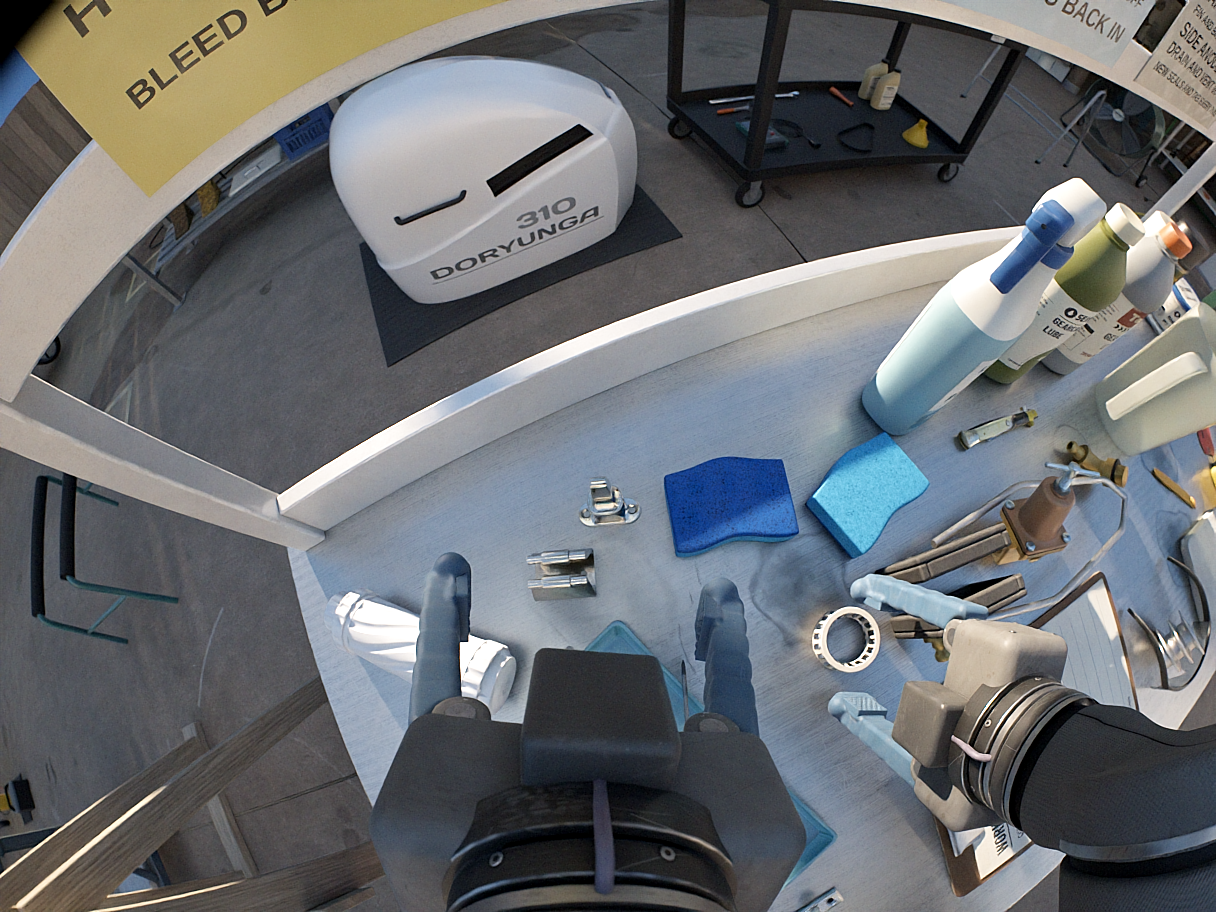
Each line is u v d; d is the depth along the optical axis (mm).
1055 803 107
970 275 245
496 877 69
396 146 752
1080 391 429
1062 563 388
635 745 85
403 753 95
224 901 401
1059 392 427
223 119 73
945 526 394
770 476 373
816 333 431
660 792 88
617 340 351
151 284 1218
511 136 868
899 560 388
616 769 86
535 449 406
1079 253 242
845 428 411
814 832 340
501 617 379
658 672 110
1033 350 352
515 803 81
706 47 1759
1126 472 362
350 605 326
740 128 1320
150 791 751
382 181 821
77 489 971
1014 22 110
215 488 250
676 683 350
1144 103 1144
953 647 199
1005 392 424
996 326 244
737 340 428
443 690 138
